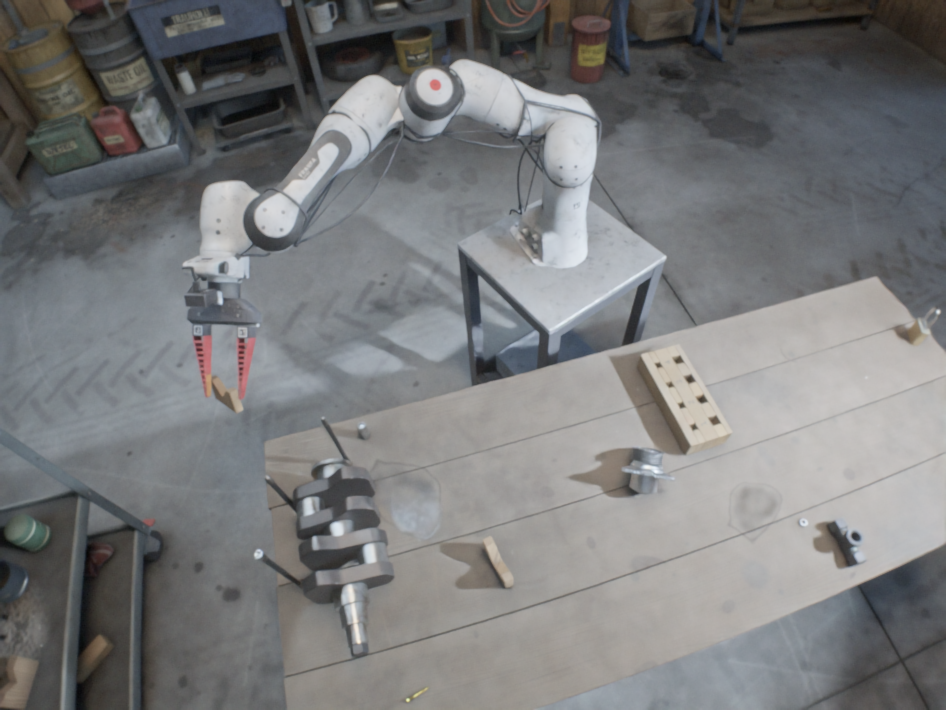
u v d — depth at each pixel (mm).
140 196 2948
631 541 942
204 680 1518
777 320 1213
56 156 2808
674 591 888
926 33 3586
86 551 1541
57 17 2835
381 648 858
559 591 899
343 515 862
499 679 824
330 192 2852
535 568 924
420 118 1035
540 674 825
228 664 1545
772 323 1209
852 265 2375
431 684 824
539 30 3350
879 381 1103
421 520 984
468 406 1122
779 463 1011
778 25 3871
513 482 1020
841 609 1543
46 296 2518
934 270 2336
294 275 2499
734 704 1420
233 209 961
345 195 2830
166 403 2113
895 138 2960
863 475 984
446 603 897
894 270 2346
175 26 2570
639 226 2581
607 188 2760
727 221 2578
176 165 3069
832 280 2326
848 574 880
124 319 2395
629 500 987
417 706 806
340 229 2671
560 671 826
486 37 3704
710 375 1136
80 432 2049
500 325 2264
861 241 2464
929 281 2298
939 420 1039
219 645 1578
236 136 3115
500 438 1076
